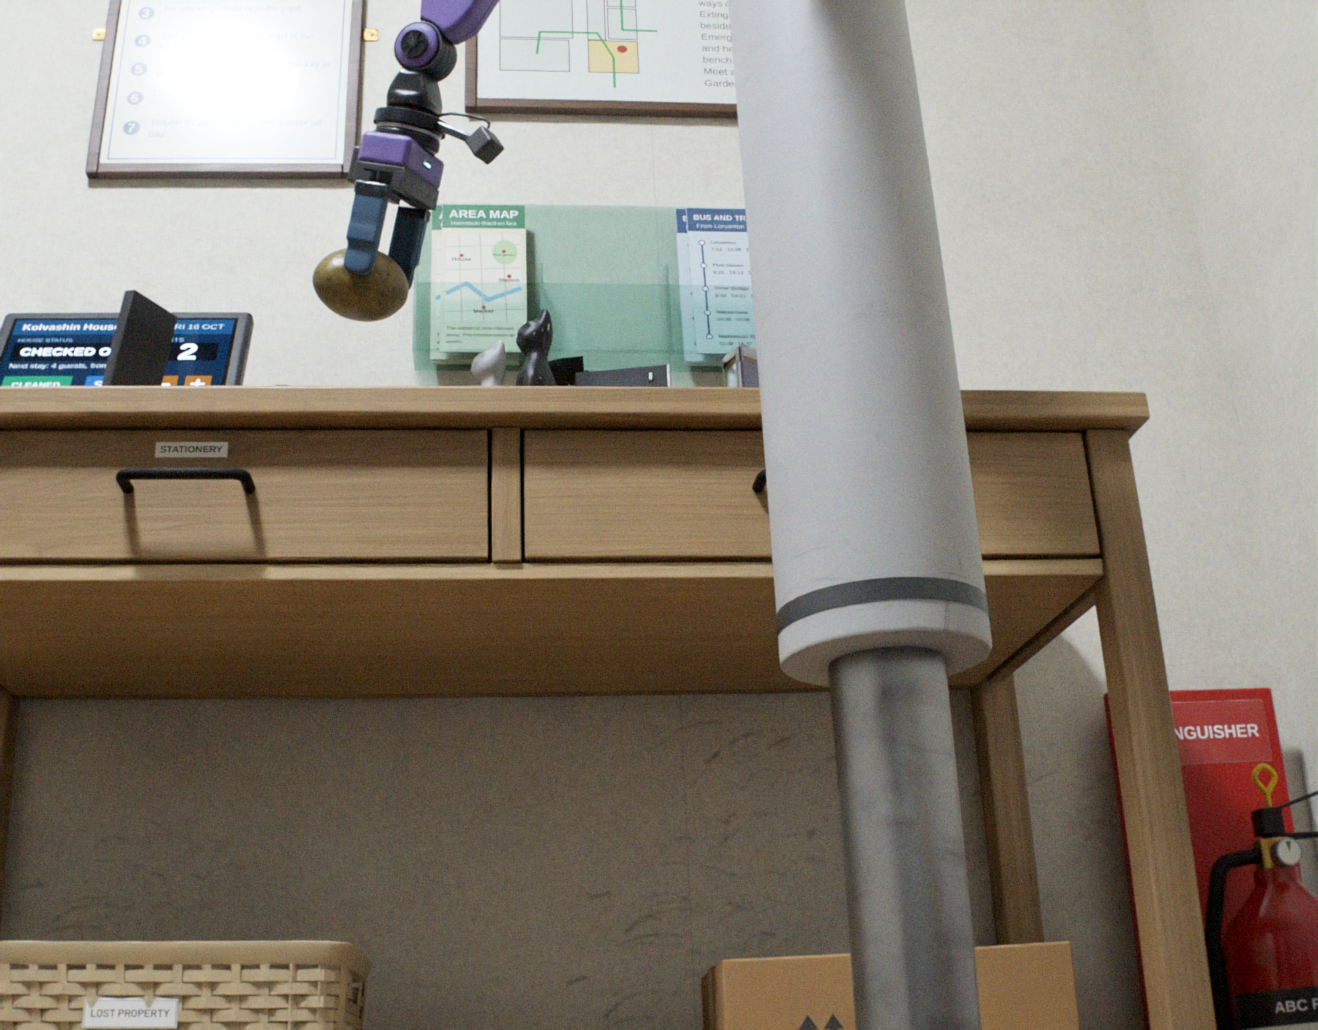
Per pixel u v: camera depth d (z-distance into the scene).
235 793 1.548
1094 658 1.686
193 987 1.164
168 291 1.751
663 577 1.243
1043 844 1.603
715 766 1.604
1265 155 1.733
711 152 1.888
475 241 1.777
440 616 1.317
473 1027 1.485
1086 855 1.602
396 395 1.252
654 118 1.899
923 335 0.840
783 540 0.825
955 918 0.748
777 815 1.590
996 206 1.898
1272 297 1.727
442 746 1.586
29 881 1.495
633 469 1.271
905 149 0.889
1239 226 1.803
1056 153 1.938
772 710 1.632
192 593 1.235
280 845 1.533
